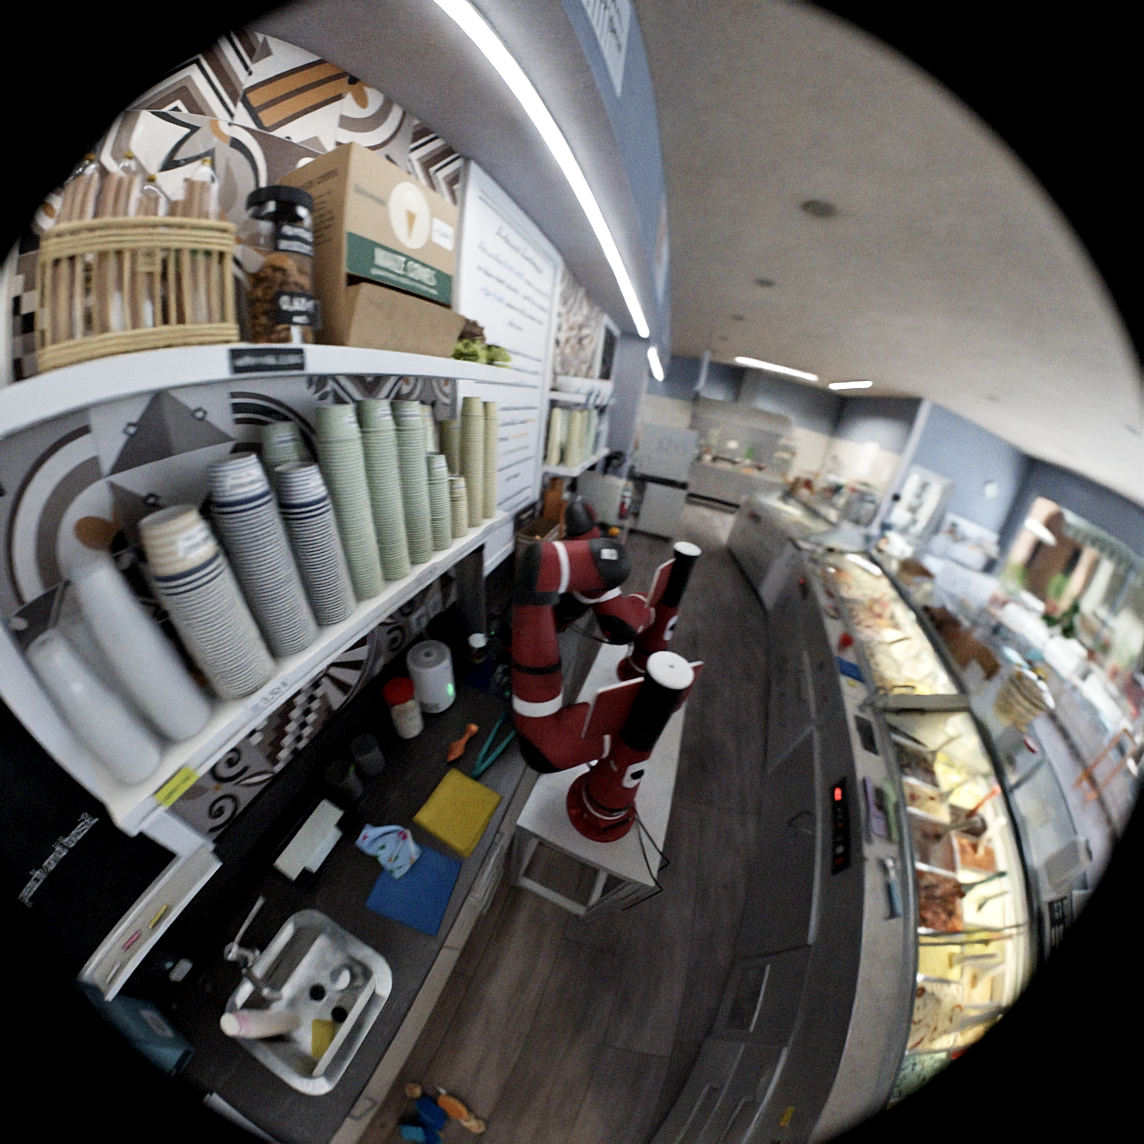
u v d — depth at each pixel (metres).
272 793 0.626
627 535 5.058
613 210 0.852
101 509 0.267
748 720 2.227
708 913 1.176
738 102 0.532
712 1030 0.681
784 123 0.551
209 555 0.305
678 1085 0.526
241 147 0.206
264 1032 0.244
